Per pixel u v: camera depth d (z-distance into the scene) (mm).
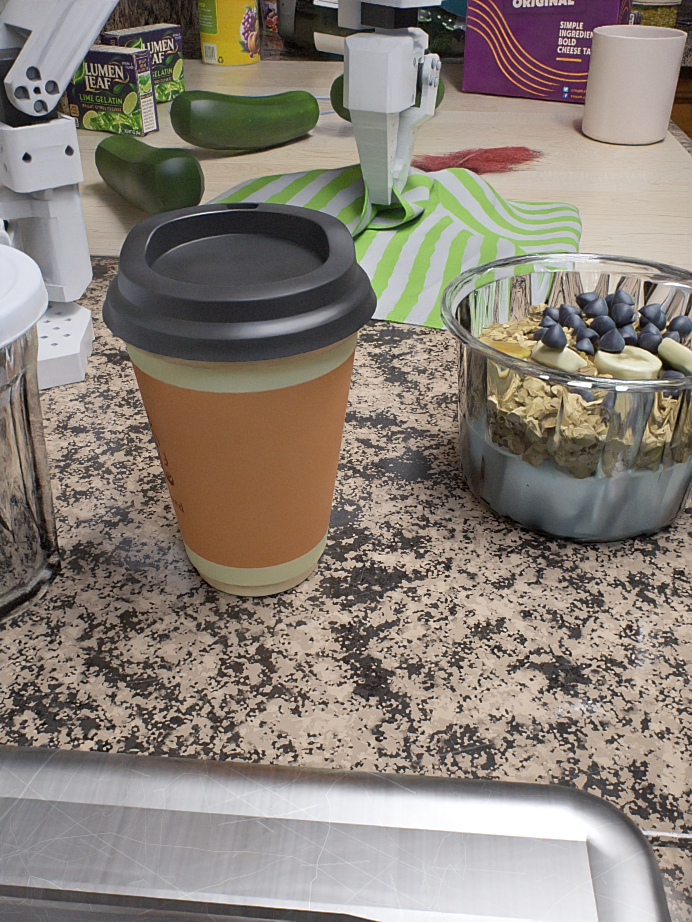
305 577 315
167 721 263
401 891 217
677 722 264
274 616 301
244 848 227
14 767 245
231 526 284
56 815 234
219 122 743
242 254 278
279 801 237
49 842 228
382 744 257
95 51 812
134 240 267
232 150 784
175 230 278
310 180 599
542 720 264
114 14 1043
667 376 319
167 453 278
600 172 743
